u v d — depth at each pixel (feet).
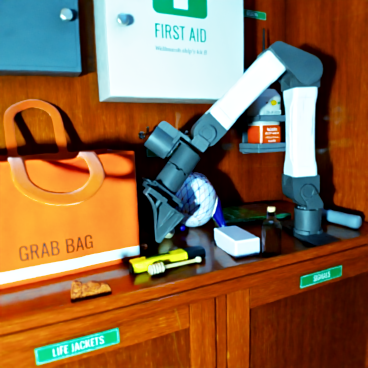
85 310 1.493
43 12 2.317
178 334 1.821
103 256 2.056
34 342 1.404
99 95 2.790
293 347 2.245
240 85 2.263
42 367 1.498
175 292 1.690
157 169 3.124
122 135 2.936
